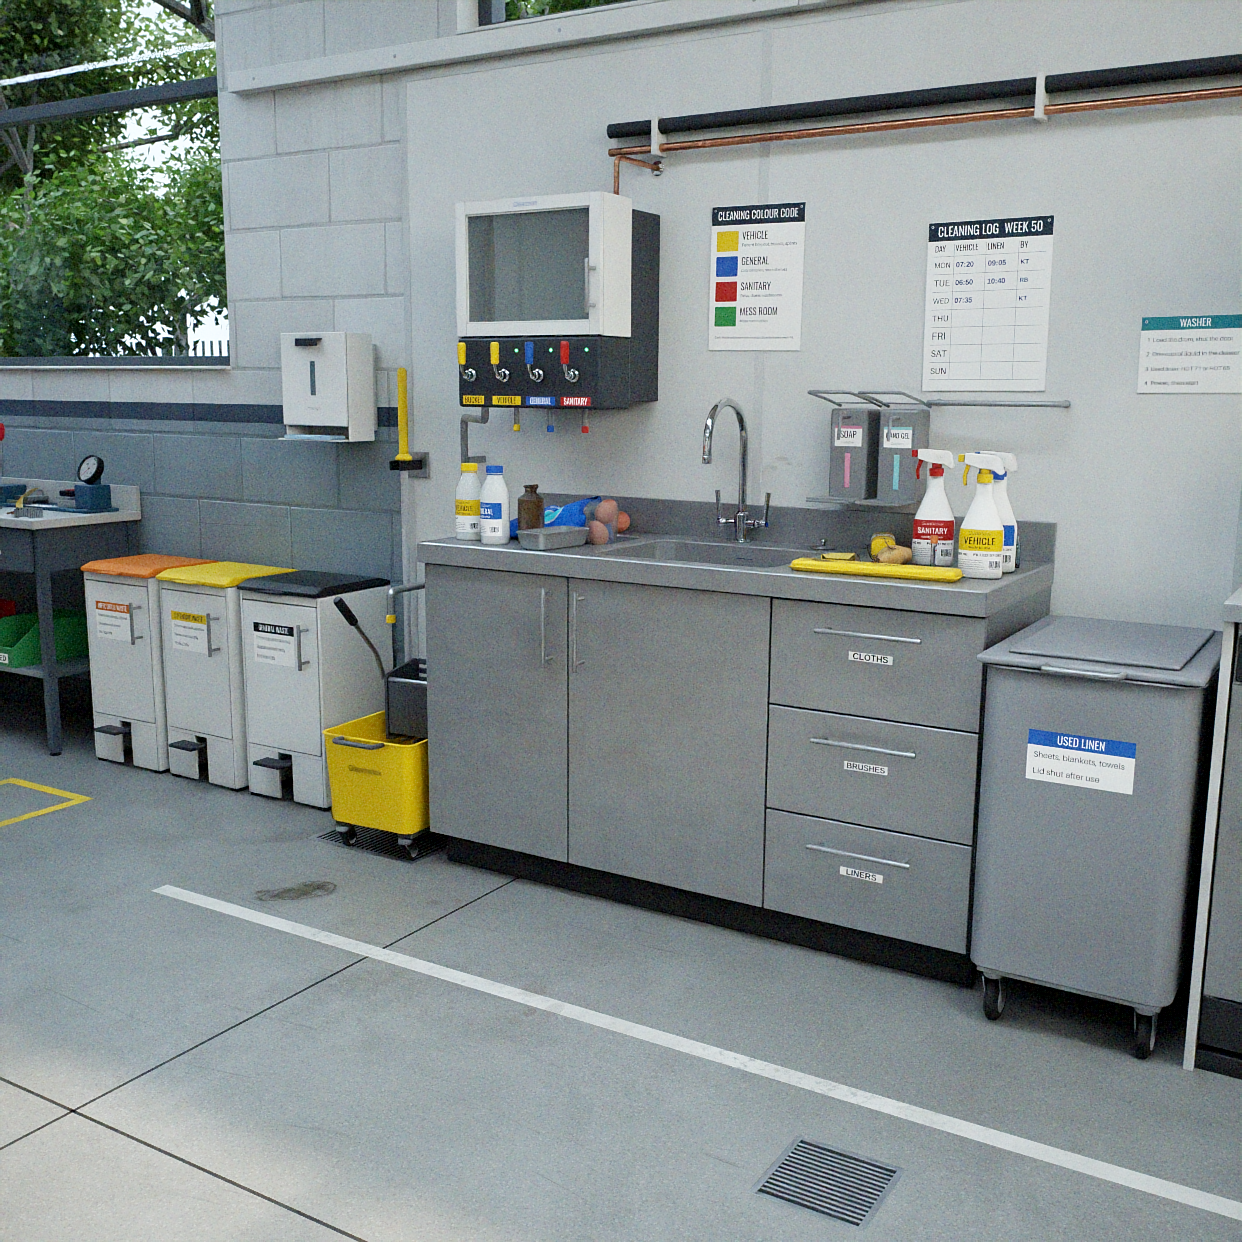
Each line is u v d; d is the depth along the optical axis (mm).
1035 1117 2392
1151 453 2990
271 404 4412
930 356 3215
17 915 3258
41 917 3247
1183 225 2885
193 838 3821
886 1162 2249
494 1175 2202
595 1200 2136
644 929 3207
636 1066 2559
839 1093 2467
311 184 4174
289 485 4425
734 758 3056
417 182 3946
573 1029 2705
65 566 4614
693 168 3472
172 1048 2613
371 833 3872
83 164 18058
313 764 4062
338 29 4024
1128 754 2477
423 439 4084
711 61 3400
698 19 3356
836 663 2886
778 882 3045
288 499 4437
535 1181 2186
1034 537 3137
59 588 5156
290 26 4121
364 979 2924
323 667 3990
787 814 3006
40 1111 2383
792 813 3002
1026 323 3085
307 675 4014
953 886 2823
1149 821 2477
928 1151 2282
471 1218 2087
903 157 3180
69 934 3148
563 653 3265
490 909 3321
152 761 4451
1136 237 2938
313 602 3958
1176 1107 2430
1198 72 2780
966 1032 2707
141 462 4794
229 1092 2452
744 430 3429
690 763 3121
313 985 2892
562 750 3312
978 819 2679
